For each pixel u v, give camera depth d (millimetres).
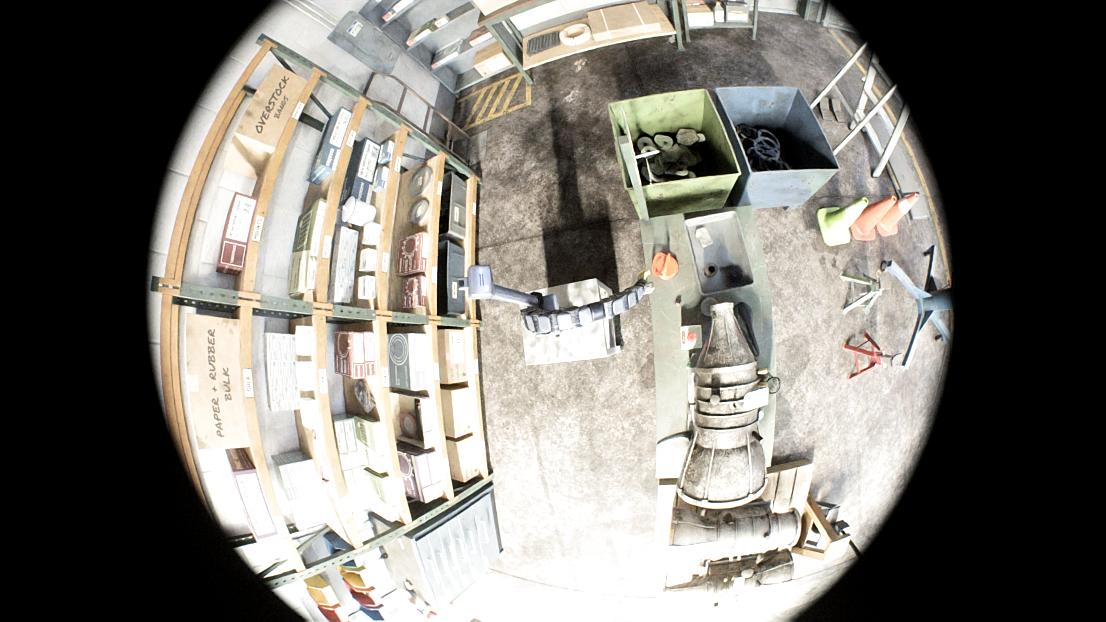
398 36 1808
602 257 1939
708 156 1536
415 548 1149
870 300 1091
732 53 1655
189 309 596
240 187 863
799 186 1118
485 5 1477
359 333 1264
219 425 495
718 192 1299
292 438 1047
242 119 589
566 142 2155
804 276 1394
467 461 1856
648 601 1386
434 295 1770
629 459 1695
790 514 945
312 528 924
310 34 1001
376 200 1508
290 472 839
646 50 1977
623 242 1896
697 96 1235
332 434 966
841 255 1276
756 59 1562
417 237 1794
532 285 2111
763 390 816
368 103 1249
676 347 1222
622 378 1793
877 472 865
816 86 1325
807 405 1281
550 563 1757
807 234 1400
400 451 1516
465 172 2209
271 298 805
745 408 803
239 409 604
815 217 1376
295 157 1189
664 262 1244
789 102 1077
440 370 1901
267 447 881
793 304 1413
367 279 1351
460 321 1988
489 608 1877
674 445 1158
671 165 1479
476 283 862
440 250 2201
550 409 1947
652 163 1578
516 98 2434
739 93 1138
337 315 1118
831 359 1249
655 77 1922
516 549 1885
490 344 2187
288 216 1192
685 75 1821
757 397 811
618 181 1955
